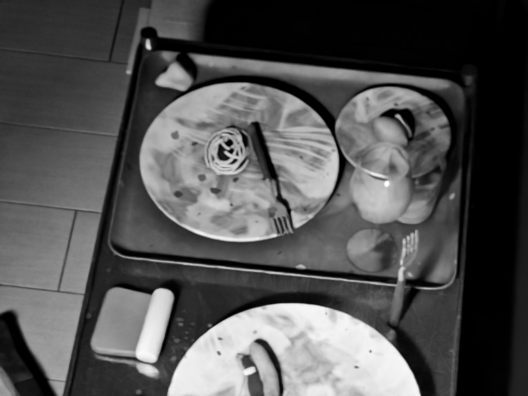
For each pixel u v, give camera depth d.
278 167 2.122
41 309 3.042
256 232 2.052
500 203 2.594
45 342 3.006
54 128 3.267
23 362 2.888
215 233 2.046
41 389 2.954
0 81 3.321
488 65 2.681
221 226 2.058
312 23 2.710
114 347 1.966
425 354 1.998
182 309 2.015
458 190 2.107
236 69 2.210
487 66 2.679
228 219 2.070
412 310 2.030
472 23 2.727
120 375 1.962
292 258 2.059
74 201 3.174
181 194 2.087
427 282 2.049
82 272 3.090
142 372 1.966
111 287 2.027
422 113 2.177
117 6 3.442
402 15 2.729
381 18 2.723
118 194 2.078
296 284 2.042
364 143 2.150
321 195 2.086
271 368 1.926
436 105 2.177
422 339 2.009
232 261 2.052
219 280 2.040
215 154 2.116
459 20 2.729
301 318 1.978
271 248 2.065
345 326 1.974
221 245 2.064
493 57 2.690
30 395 2.860
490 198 2.781
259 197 2.095
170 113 2.144
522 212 2.262
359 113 2.172
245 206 2.087
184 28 2.691
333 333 1.973
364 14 2.726
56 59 3.359
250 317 1.971
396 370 1.945
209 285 2.035
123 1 3.452
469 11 2.739
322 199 2.081
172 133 2.134
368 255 2.067
